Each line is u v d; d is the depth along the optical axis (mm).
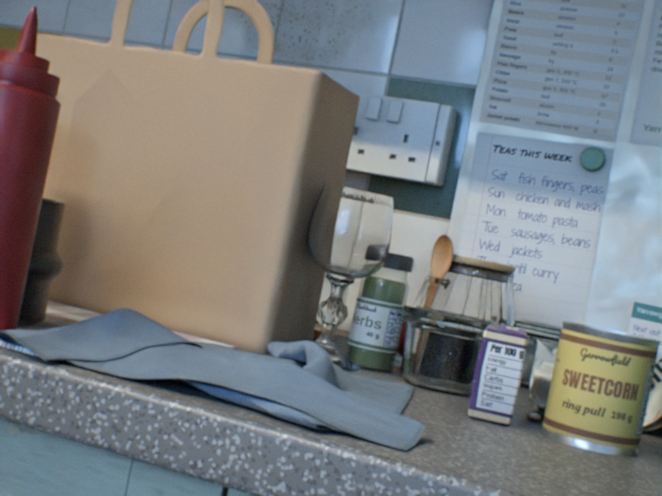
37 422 575
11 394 583
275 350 784
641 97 1041
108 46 904
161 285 868
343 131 903
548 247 1063
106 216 892
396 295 878
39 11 1327
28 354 603
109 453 588
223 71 861
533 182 1074
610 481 564
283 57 1197
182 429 543
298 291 874
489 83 1098
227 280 846
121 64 898
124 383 569
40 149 633
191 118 869
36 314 707
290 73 839
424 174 1090
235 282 843
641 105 1040
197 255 858
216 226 853
